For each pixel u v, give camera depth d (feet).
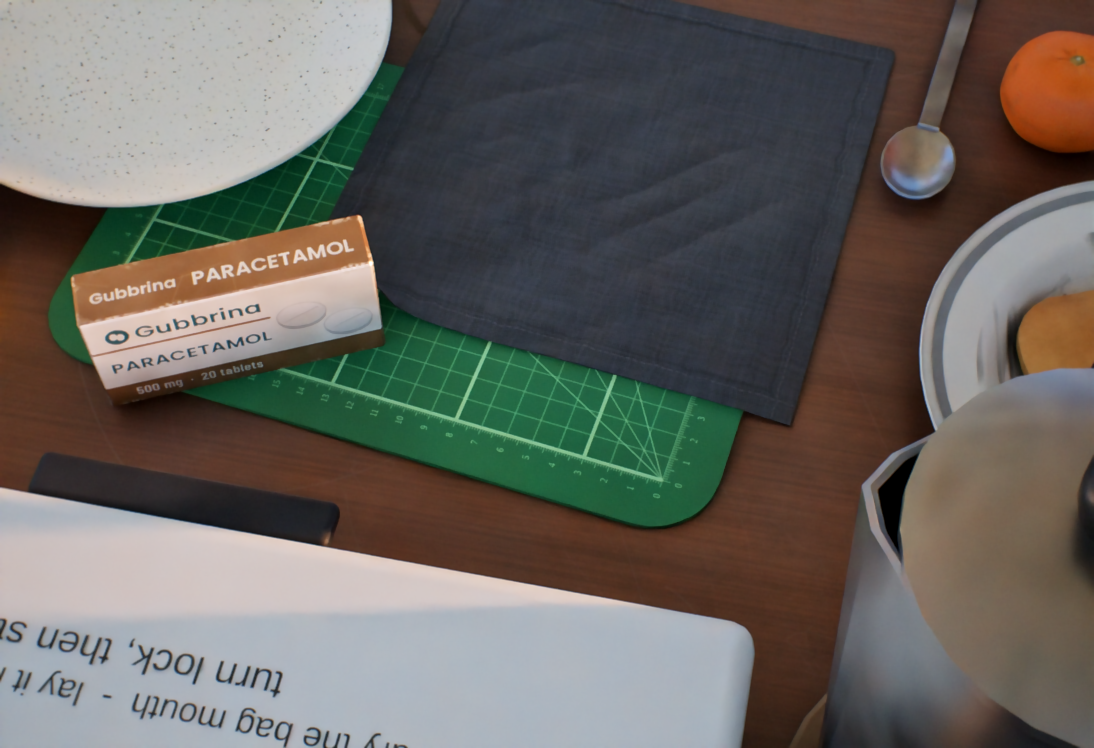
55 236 2.177
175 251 2.152
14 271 2.145
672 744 1.532
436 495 1.953
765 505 1.942
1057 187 2.209
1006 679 1.147
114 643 1.594
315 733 1.541
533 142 2.247
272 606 1.614
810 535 1.919
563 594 1.625
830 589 1.880
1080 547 1.177
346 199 2.194
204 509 1.698
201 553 1.647
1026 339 2.023
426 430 1.995
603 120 2.268
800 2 2.409
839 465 1.971
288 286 1.916
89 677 1.574
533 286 2.110
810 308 2.093
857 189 2.210
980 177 2.220
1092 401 1.263
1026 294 2.074
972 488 1.219
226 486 1.713
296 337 1.998
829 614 1.863
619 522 1.931
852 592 1.355
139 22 2.355
